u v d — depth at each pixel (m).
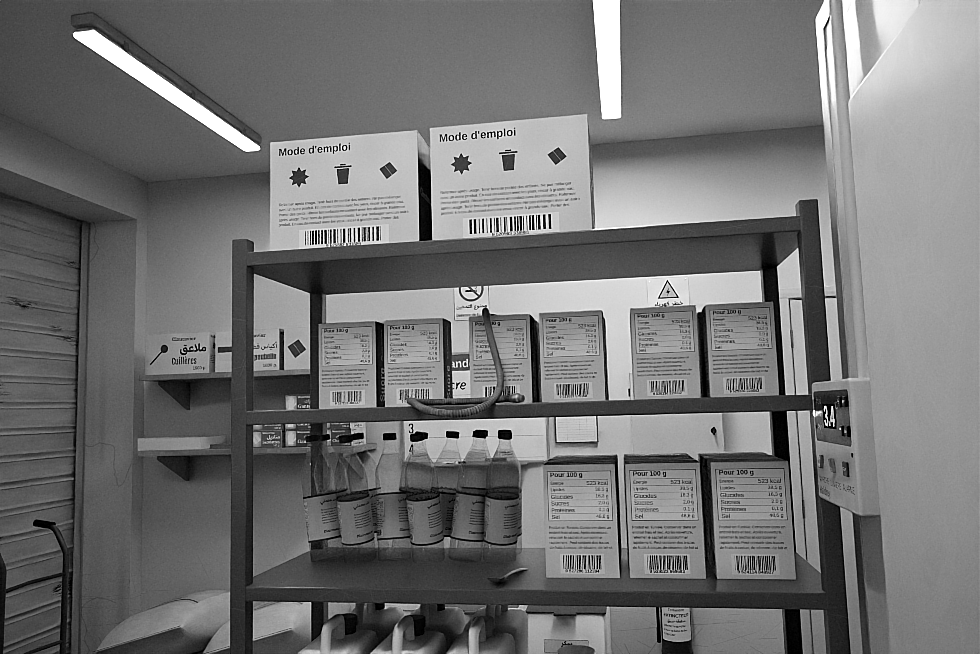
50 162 3.814
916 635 0.873
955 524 0.755
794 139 3.983
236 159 4.241
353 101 3.495
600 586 1.492
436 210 1.644
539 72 3.247
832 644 1.380
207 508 4.342
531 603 1.478
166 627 3.546
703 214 4.026
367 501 1.807
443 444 4.127
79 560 4.340
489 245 1.559
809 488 3.813
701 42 3.018
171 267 4.523
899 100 0.851
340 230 1.679
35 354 4.120
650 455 1.803
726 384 1.630
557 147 1.614
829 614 1.385
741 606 1.414
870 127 0.950
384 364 1.763
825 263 3.899
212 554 4.312
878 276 0.946
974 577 0.718
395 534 1.791
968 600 0.733
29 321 4.089
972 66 0.676
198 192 4.539
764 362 1.619
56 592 4.193
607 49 2.885
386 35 2.890
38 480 4.099
